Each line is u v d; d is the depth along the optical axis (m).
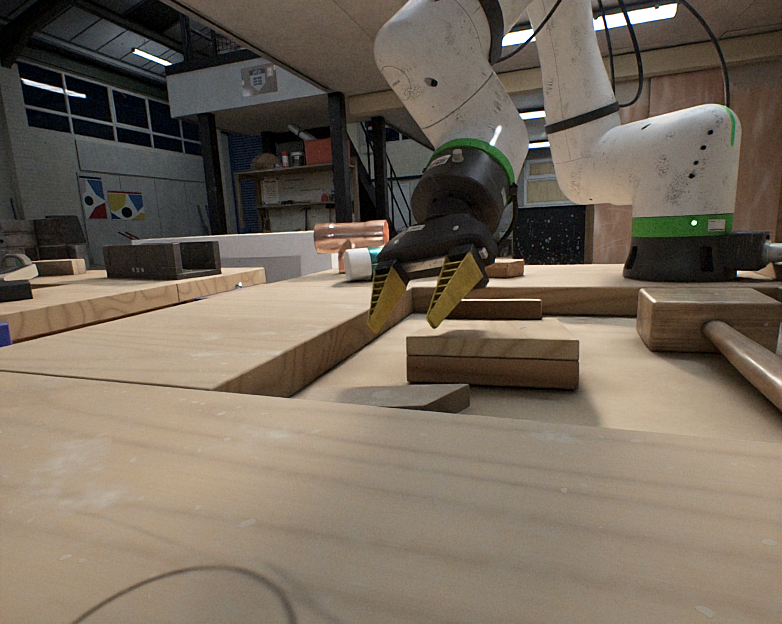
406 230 0.484
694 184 0.658
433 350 0.420
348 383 0.445
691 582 0.131
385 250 0.478
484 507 0.169
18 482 0.203
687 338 0.484
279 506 0.176
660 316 0.486
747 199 3.862
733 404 0.355
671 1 2.815
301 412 0.265
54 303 0.779
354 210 5.323
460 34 0.485
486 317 0.599
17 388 0.334
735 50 3.541
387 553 0.148
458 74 0.494
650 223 0.705
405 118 5.736
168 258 1.084
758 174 3.805
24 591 0.139
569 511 0.165
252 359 0.380
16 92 8.791
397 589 0.133
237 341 0.445
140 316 0.611
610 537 0.150
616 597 0.127
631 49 3.698
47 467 0.215
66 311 0.788
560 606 0.125
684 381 0.408
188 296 1.053
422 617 0.123
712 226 0.665
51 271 1.397
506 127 0.524
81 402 0.299
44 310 0.753
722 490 0.173
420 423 0.243
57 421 0.269
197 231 13.542
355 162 5.228
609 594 0.128
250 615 0.127
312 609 0.128
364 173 7.149
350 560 0.146
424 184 0.488
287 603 0.129
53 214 9.650
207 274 1.145
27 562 0.152
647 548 0.145
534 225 9.063
